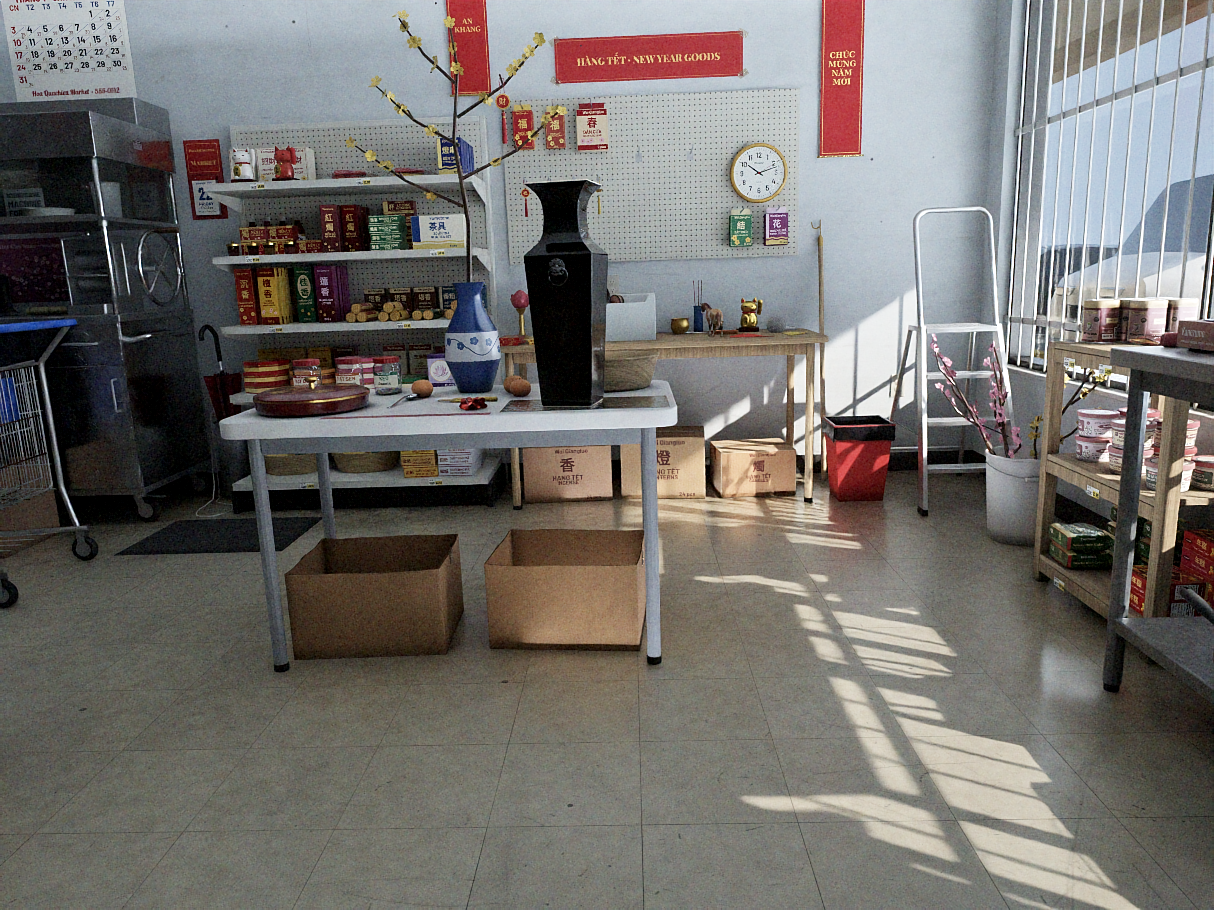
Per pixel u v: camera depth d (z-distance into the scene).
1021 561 3.064
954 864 1.535
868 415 4.050
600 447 4.033
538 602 2.446
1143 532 2.603
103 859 1.629
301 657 2.465
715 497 4.074
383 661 2.438
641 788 1.794
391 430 2.185
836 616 2.640
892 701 2.115
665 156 4.167
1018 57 3.899
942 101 4.104
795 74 4.096
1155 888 1.459
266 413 2.249
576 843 1.627
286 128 4.143
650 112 4.127
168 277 4.368
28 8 4.118
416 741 2.008
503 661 2.411
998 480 3.229
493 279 4.264
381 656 2.467
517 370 4.421
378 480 4.015
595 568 2.405
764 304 4.321
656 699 2.166
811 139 4.154
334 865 1.590
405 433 2.186
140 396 3.884
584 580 2.417
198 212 4.271
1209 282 2.650
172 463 4.138
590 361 2.193
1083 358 2.535
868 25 4.044
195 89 4.179
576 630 2.453
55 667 2.474
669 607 2.757
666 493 4.070
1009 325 4.062
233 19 4.109
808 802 1.727
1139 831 1.605
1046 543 2.837
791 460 4.038
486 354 2.554
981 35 4.041
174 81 4.174
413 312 3.947
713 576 3.022
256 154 4.048
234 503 4.066
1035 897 1.448
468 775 1.863
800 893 1.477
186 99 4.189
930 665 2.297
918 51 4.062
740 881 1.511
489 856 1.599
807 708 2.095
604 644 2.452
